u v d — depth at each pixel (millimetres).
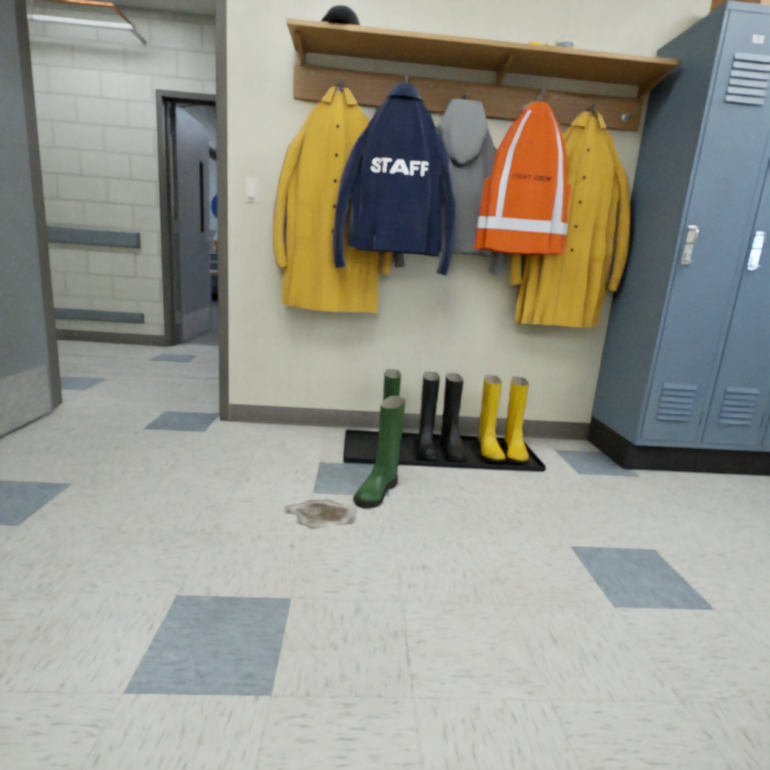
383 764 905
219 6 2174
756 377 2247
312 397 2641
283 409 2647
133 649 1119
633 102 2343
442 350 2614
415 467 2230
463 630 1253
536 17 2253
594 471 2337
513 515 1860
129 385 3171
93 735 919
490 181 2212
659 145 2248
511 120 2354
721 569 1608
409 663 1138
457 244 2373
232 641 1163
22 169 2235
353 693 1048
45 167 4058
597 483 2204
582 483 2192
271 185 2371
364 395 2653
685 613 1381
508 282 2543
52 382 2607
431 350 2611
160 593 1305
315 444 2414
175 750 903
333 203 2271
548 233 2257
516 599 1386
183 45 3894
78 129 4002
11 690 997
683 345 2192
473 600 1369
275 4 2188
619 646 1238
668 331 2172
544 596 1408
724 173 2019
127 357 3933
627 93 2351
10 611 1204
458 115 2205
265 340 2553
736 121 1972
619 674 1151
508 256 2511
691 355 2205
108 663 1077
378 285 2514
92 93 3944
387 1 2207
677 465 2397
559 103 2328
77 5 3793
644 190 2348
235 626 1210
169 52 3901
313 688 1053
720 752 977
